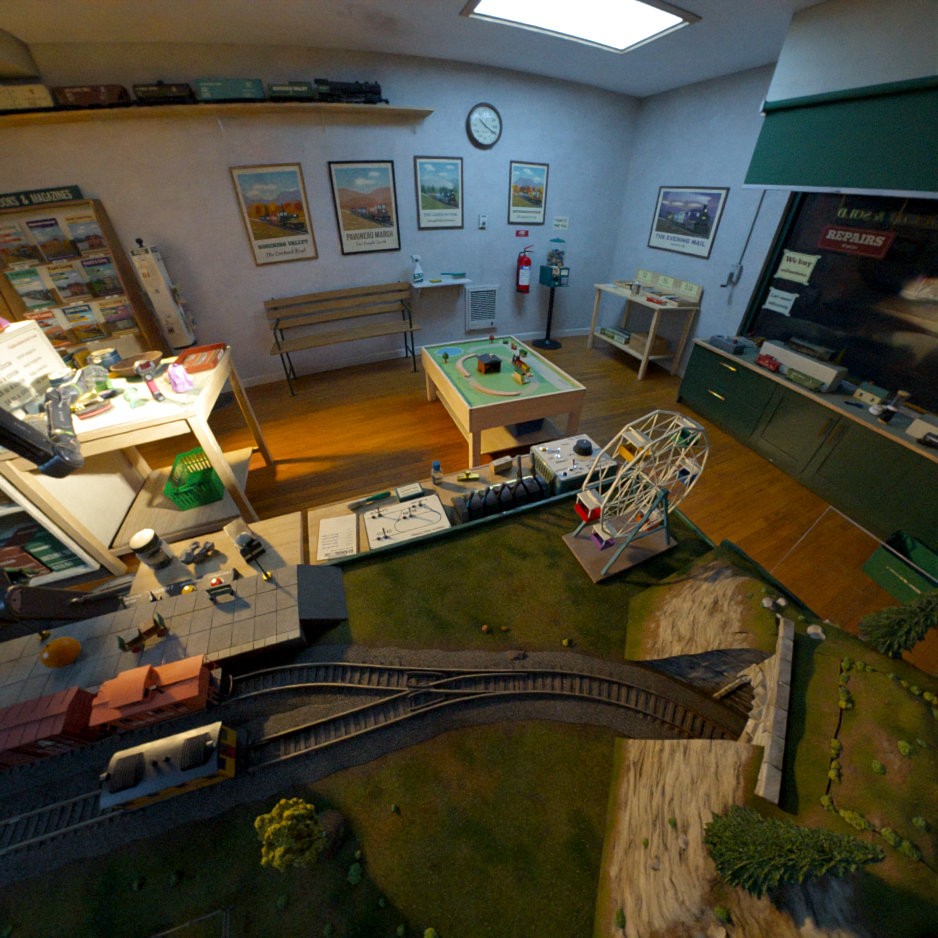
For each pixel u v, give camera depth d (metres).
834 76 1.369
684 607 0.571
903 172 1.270
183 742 0.362
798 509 2.020
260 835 0.286
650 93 2.771
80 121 1.727
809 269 2.241
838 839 0.177
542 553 0.746
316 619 0.589
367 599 0.653
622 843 0.362
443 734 0.477
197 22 1.552
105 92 1.636
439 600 0.657
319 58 2.030
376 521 0.831
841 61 1.326
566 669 0.549
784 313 2.502
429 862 0.360
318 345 2.933
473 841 0.377
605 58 2.178
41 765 0.389
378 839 0.375
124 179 2.007
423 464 2.332
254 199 2.413
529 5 1.593
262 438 2.191
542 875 0.351
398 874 0.350
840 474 1.923
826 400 1.914
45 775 0.383
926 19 1.051
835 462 1.937
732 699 0.482
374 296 3.221
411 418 2.779
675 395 3.212
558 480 0.917
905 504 1.623
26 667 0.458
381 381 3.313
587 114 2.872
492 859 0.363
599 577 0.688
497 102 2.592
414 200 2.879
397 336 3.641
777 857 0.205
